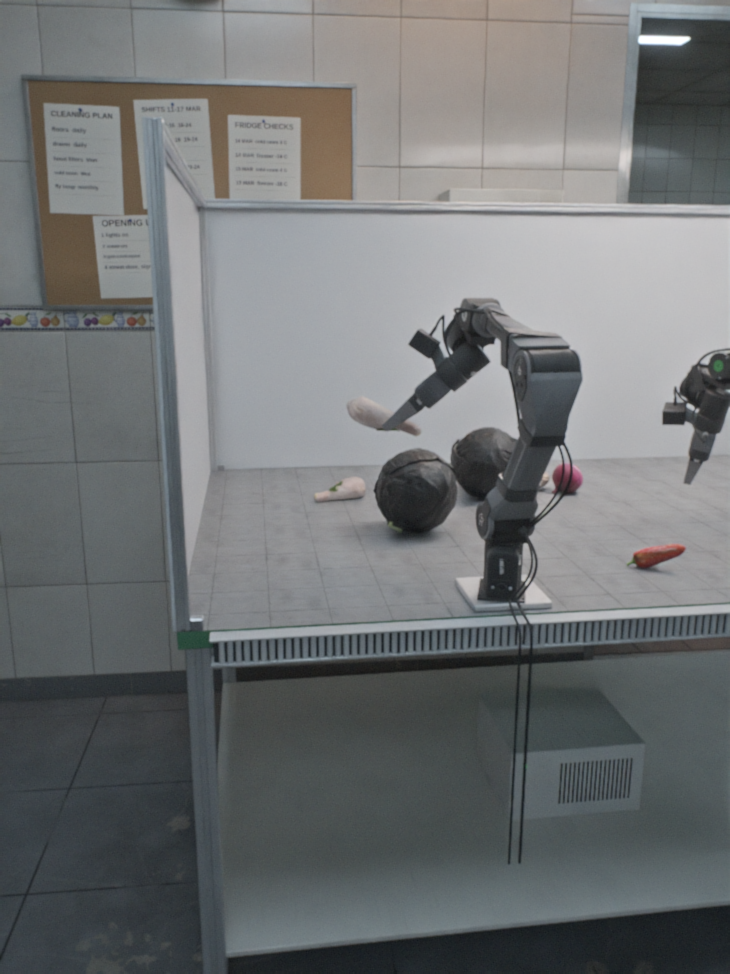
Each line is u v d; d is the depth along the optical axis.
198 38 2.339
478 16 2.402
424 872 1.636
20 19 2.282
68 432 2.567
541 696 1.994
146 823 2.143
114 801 2.233
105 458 2.598
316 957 1.718
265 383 2.263
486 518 1.315
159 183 1.088
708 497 2.010
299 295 2.219
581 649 2.938
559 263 2.293
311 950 1.736
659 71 5.415
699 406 1.763
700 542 1.663
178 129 2.379
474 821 1.791
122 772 2.366
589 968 1.692
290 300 2.219
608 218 2.281
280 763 2.006
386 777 1.950
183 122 2.376
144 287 2.474
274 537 1.693
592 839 1.734
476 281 2.274
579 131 2.509
